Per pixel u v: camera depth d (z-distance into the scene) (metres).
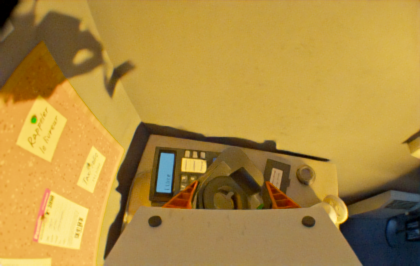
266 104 0.375
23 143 0.105
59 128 0.173
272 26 0.208
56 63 0.133
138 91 0.357
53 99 0.146
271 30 0.215
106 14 0.163
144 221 0.065
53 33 0.099
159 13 0.186
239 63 0.282
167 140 0.507
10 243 0.070
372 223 1.264
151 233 0.060
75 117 0.206
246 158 0.209
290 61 0.264
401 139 0.383
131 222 0.064
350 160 0.548
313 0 0.156
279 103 0.366
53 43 0.109
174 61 0.281
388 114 0.317
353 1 0.138
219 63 0.285
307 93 0.325
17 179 0.098
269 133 0.478
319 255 0.054
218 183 0.146
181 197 0.128
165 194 0.382
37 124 0.126
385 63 0.210
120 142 0.386
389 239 1.197
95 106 0.264
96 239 0.291
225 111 0.413
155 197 0.372
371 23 0.158
